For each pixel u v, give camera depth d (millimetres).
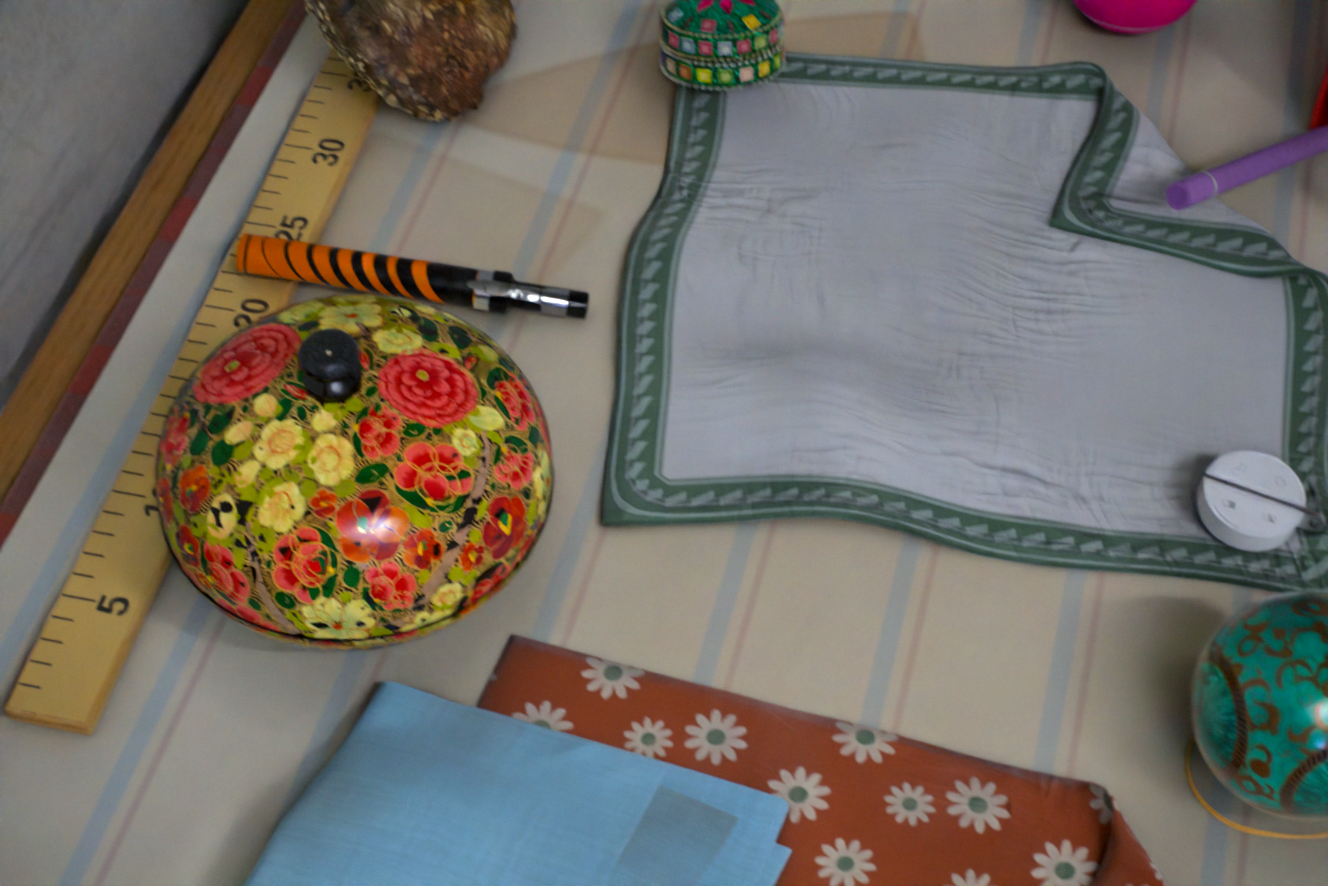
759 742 763
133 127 986
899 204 940
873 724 770
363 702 775
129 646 786
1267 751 700
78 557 808
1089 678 782
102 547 810
